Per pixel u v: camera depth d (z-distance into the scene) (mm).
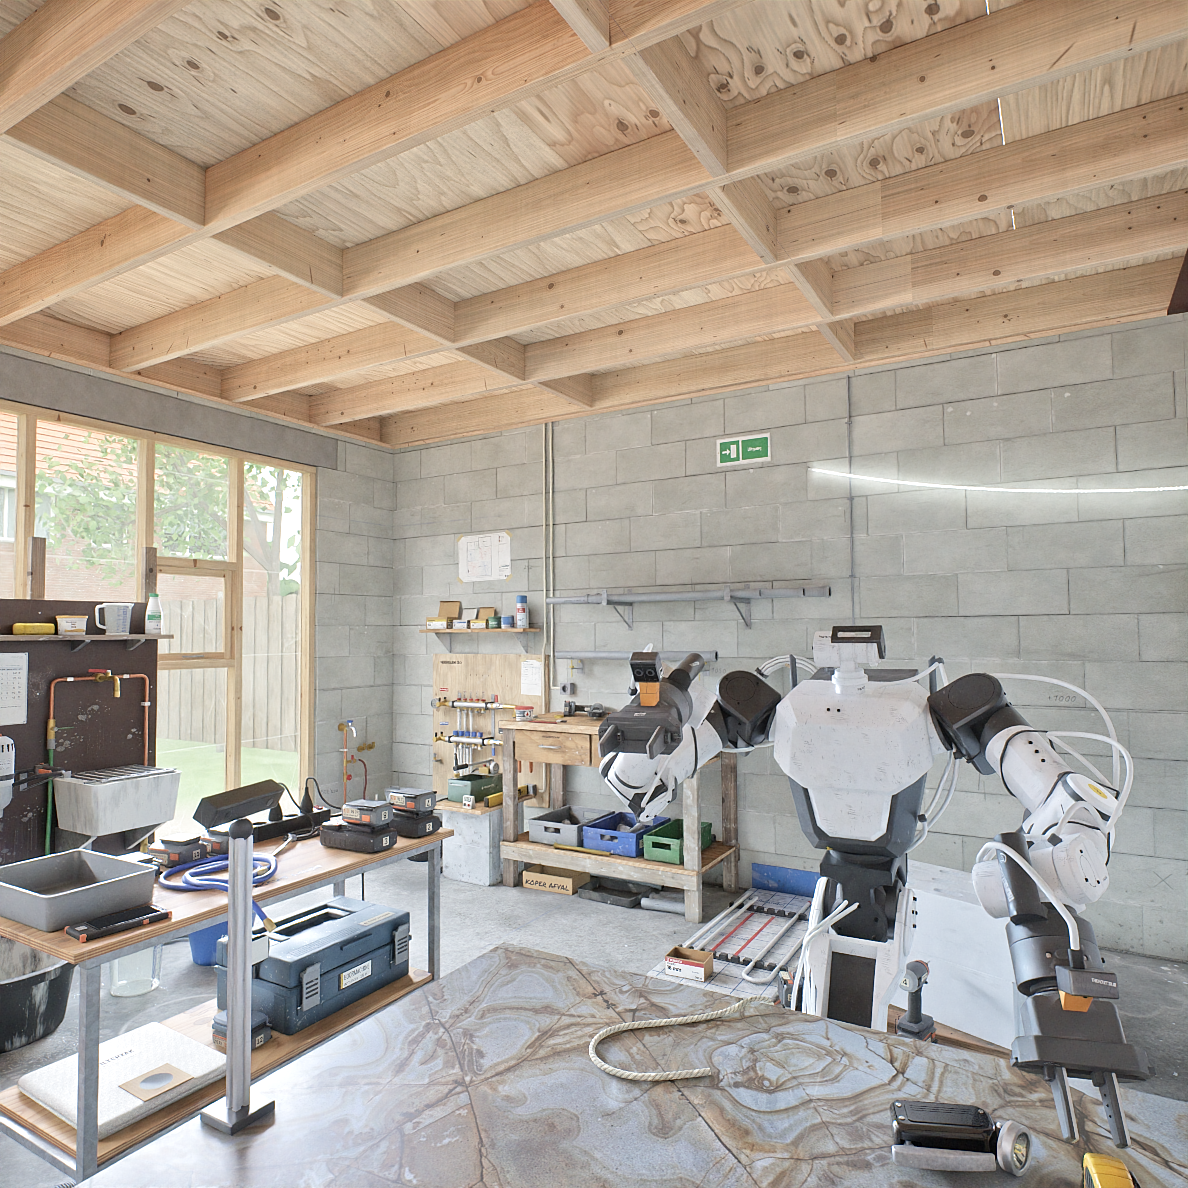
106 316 3760
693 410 4370
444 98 2049
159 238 2702
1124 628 3322
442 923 3694
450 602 5206
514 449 4995
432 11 1936
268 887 1728
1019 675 1342
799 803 1495
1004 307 3571
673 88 1983
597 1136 897
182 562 4204
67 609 3621
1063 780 1169
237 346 4165
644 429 4524
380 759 5346
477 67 1995
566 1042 1104
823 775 1426
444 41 2034
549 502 4845
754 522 4169
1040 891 896
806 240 2797
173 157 2485
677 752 1503
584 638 4683
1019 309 3539
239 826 946
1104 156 2344
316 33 2003
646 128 2392
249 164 2460
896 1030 2439
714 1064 1045
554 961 1377
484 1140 892
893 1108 887
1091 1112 934
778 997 2918
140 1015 2822
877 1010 1336
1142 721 3280
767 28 2000
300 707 4912
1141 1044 2567
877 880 1444
